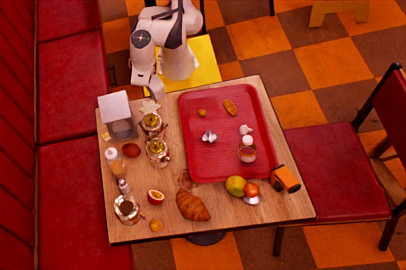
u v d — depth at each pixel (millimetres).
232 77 2713
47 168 2216
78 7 2819
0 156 1899
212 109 1796
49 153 2262
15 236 1881
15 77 2325
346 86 2467
